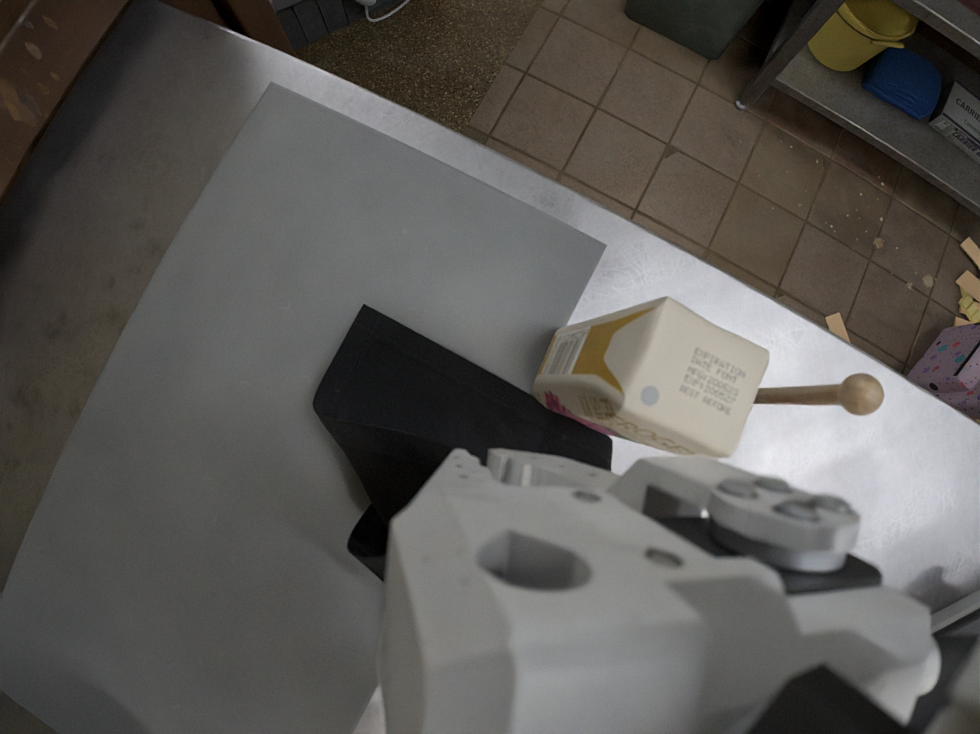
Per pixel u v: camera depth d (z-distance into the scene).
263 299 0.241
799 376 0.248
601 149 1.261
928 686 0.065
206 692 0.224
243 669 0.226
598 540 0.062
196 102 0.254
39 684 0.222
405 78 1.268
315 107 0.250
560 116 1.267
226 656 0.226
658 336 0.140
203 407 0.236
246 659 0.226
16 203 0.248
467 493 0.073
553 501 0.074
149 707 0.223
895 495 0.243
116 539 0.230
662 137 1.267
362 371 0.238
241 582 0.230
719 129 1.273
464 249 0.245
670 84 1.281
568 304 0.244
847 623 0.056
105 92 0.254
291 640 0.228
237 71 0.256
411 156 0.249
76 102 0.253
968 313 1.229
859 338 1.233
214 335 0.239
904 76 1.047
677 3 1.167
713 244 1.245
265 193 0.246
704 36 1.222
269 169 0.247
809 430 0.245
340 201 0.246
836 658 0.052
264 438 0.236
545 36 1.286
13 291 0.244
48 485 0.231
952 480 0.244
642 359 0.139
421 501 0.074
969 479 0.245
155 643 0.226
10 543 0.232
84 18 0.225
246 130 0.248
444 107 1.262
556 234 0.246
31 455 0.237
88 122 0.253
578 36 1.288
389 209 0.246
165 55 0.257
